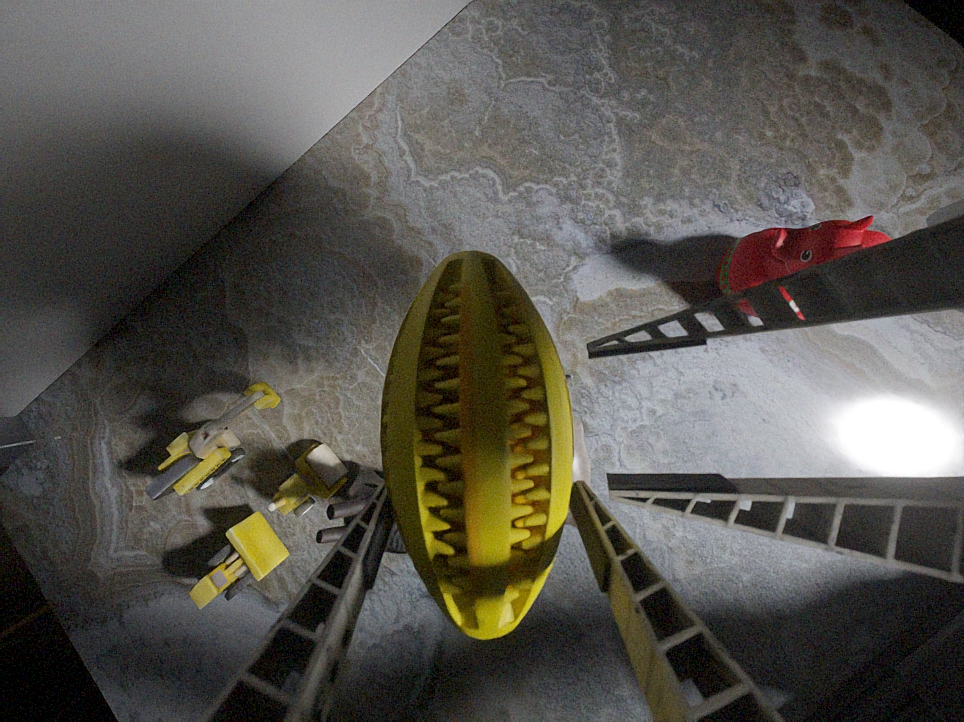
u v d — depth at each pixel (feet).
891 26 0.921
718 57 0.962
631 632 0.237
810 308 0.291
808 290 0.283
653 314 0.922
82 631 1.012
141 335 1.073
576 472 0.739
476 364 0.292
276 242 1.052
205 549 0.994
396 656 0.916
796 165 0.916
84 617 1.015
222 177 0.947
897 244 0.249
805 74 0.934
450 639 0.906
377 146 1.045
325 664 0.214
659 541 0.875
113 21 0.599
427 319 0.331
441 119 1.031
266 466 0.996
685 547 0.867
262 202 1.068
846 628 0.818
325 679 0.214
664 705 0.195
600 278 0.944
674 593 0.241
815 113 0.923
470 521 0.273
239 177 0.981
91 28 0.588
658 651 0.205
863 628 0.814
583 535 0.326
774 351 0.884
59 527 1.047
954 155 0.879
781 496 0.265
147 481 1.030
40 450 1.075
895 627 0.808
